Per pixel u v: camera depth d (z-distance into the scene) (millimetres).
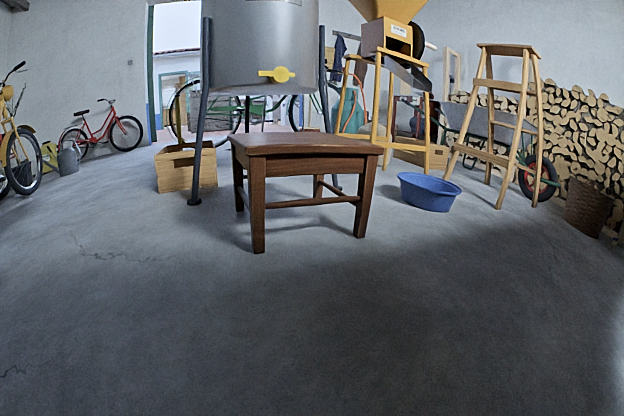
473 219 887
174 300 476
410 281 534
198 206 922
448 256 628
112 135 2644
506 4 1184
